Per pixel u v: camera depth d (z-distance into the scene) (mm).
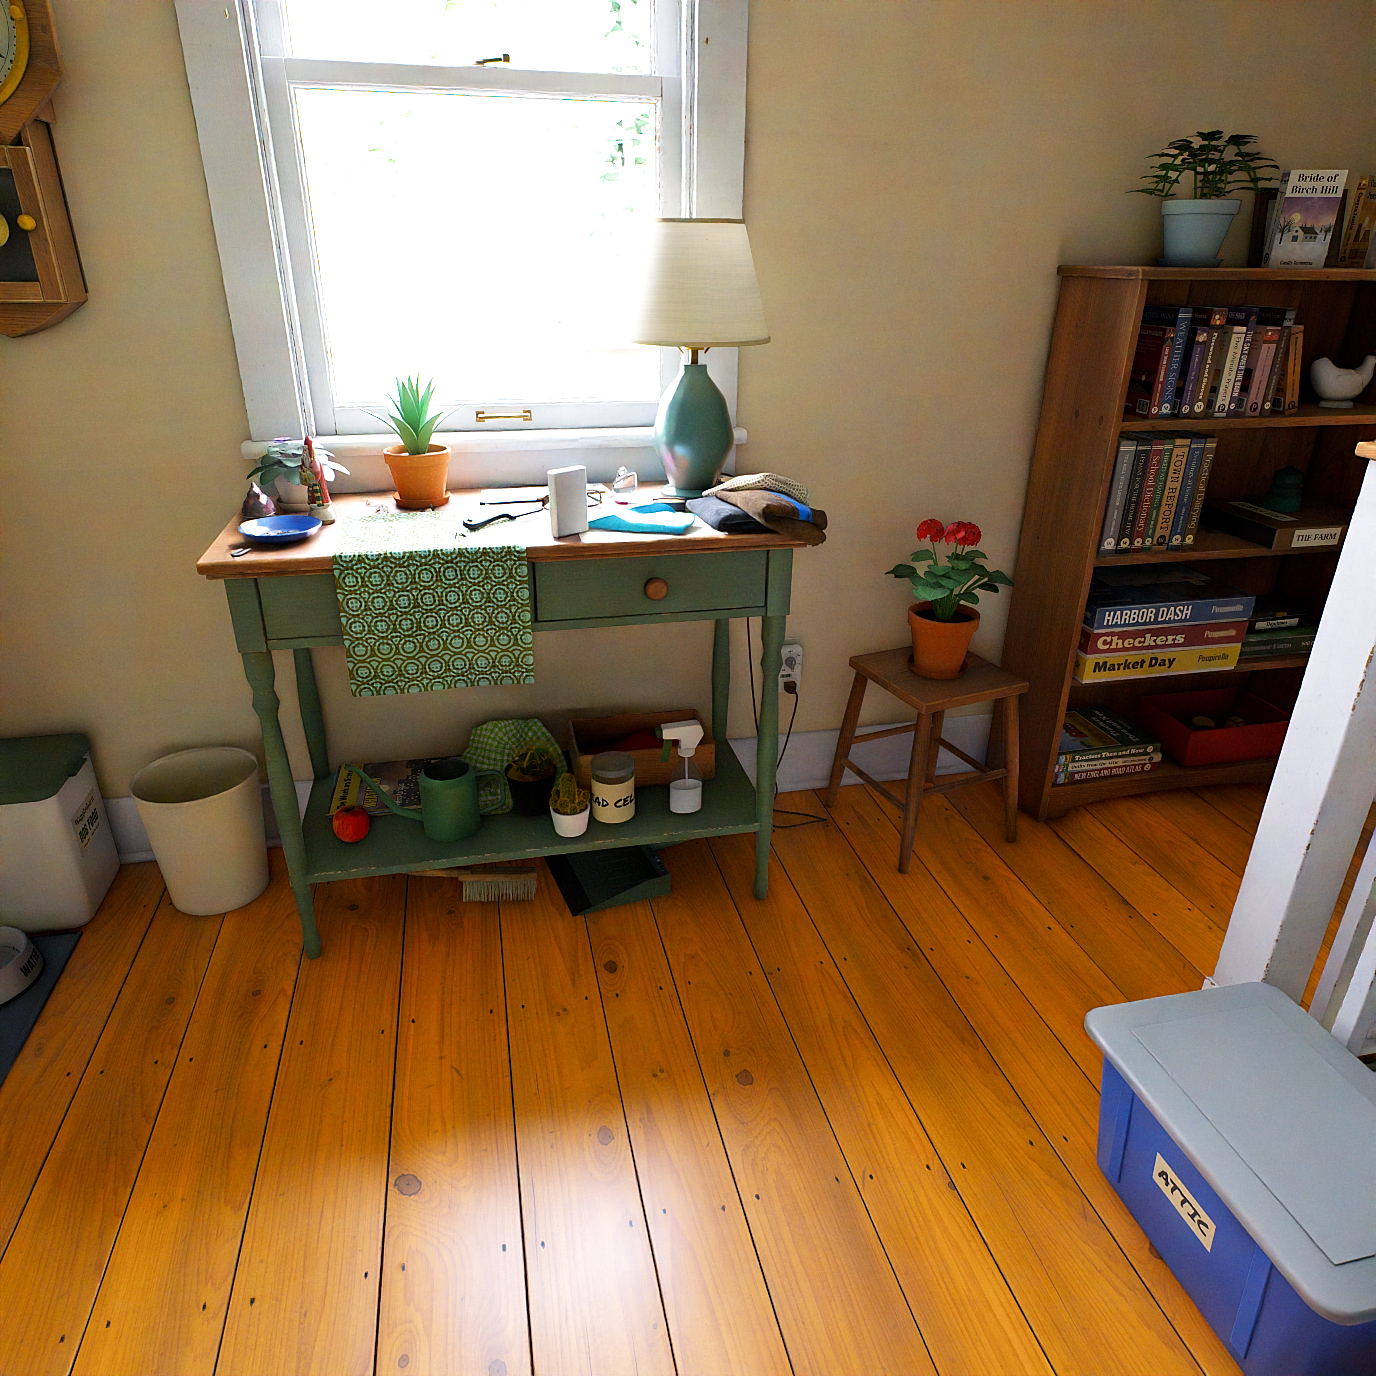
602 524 1653
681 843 2219
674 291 1634
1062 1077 1599
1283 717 2446
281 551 1530
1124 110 1960
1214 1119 1206
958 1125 1509
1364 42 2010
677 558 1669
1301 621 2332
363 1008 1728
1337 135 2079
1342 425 2268
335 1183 1405
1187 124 1999
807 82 1812
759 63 1781
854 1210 1374
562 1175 1421
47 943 1874
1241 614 2166
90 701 1991
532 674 1658
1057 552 2144
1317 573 2369
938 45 1835
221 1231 1335
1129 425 1936
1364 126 2084
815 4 1762
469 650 1618
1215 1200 1171
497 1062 1616
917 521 2237
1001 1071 1613
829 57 1803
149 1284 1266
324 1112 1520
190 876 1908
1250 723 2553
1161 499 2055
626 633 2192
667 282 1636
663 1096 1556
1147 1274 1292
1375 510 1228
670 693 2280
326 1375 1166
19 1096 1542
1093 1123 1515
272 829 2180
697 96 1766
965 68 1862
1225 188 1932
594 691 2234
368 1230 1339
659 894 2035
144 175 1647
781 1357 1191
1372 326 2172
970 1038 1677
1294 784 1389
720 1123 1508
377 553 1524
